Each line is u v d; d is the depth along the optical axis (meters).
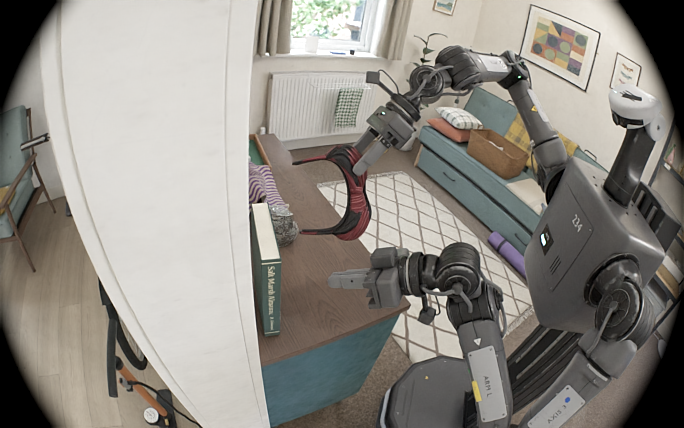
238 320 0.304
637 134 0.336
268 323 0.624
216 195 0.210
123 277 0.204
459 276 0.420
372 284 0.461
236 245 0.252
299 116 2.630
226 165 0.206
